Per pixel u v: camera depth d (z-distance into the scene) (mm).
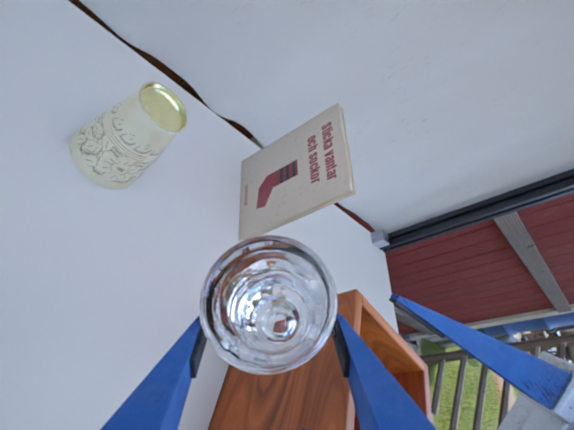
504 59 635
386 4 534
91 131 421
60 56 476
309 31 563
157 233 495
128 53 572
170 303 473
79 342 374
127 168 436
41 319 356
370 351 134
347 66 635
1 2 439
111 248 437
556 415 183
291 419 382
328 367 397
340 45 593
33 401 329
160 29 569
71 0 637
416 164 843
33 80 436
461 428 3042
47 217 393
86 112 476
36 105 428
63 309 374
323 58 614
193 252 532
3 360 322
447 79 663
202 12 552
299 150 600
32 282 361
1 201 365
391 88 654
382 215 1053
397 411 104
